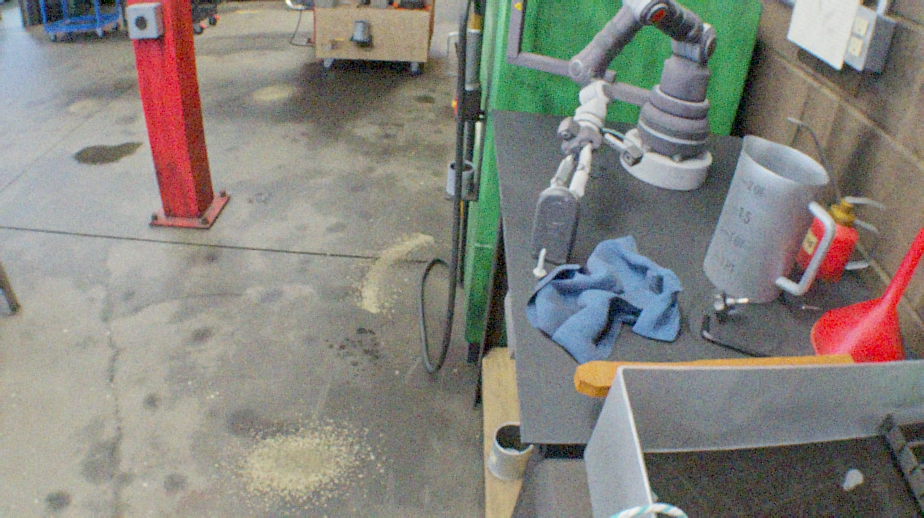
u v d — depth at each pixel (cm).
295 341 180.9
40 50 472.6
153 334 176.4
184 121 207.9
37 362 158.0
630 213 88.9
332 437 150.8
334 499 134.6
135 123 318.7
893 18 76.2
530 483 45.6
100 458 133.6
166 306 188.4
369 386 167.8
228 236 226.6
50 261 202.3
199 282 201.0
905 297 74.4
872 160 84.6
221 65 414.8
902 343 57.7
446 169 286.6
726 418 39.0
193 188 224.1
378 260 220.4
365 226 239.3
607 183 96.9
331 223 239.6
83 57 442.8
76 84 381.0
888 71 78.9
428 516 132.7
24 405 142.8
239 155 287.4
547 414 55.0
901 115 76.2
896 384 37.5
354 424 155.5
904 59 74.4
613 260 75.1
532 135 111.4
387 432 154.1
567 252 74.3
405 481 141.1
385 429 154.9
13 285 187.4
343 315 193.1
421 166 287.6
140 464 134.6
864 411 39.4
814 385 37.1
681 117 92.6
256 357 173.3
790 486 37.6
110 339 171.8
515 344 63.2
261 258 216.1
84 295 188.1
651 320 63.7
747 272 69.1
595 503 36.4
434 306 200.4
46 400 146.2
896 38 75.9
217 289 198.7
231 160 282.4
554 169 99.7
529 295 70.5
